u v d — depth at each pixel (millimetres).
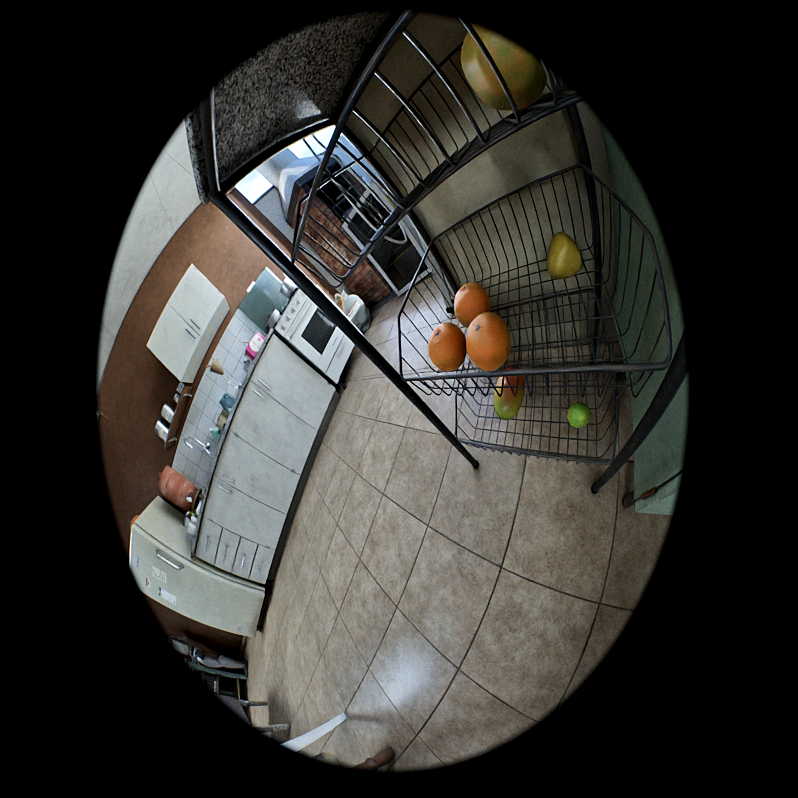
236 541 1021
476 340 242
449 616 380
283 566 1216
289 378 1432
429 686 272
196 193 819
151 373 809
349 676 409
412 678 312
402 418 976
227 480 1014
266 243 178
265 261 1637
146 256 555
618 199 59
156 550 442
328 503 1134
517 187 228
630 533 140
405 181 329
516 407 393
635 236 79
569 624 161
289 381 1432
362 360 1804
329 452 1459
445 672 279
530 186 211
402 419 972
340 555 825
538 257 306
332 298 2238
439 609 411
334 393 1792
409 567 558
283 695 446
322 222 1634
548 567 274
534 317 428
